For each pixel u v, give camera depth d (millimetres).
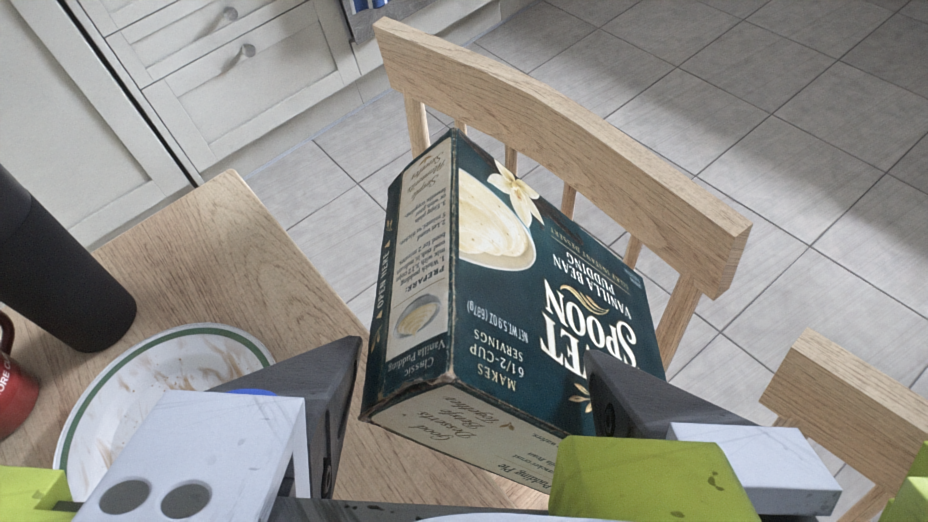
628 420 121
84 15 1246
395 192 192
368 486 458
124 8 1287
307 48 1635
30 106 1268
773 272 1370
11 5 1145
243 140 1665
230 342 536
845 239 1395
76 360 569
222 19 1444
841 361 332
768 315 1309
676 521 68
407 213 177
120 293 570
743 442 97
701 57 1862
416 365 137
